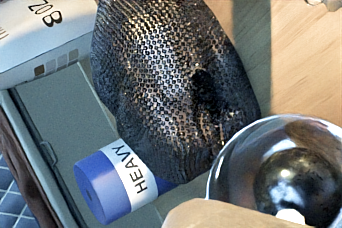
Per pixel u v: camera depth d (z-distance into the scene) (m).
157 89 0.443
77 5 0.638
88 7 0.640
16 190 3.730
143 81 0.445
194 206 0.052
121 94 0.458
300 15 0.380
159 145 0.446
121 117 0.463
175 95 0.441
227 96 0.459
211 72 0.450
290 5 0.384
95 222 3.252
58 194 3.233
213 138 0.453
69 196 3.246
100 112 3.356
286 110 0.435
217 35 0.454
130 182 0.626
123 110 0.455
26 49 0.621
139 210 3.305
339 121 0.392
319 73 0.388
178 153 0.445
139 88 0.446
